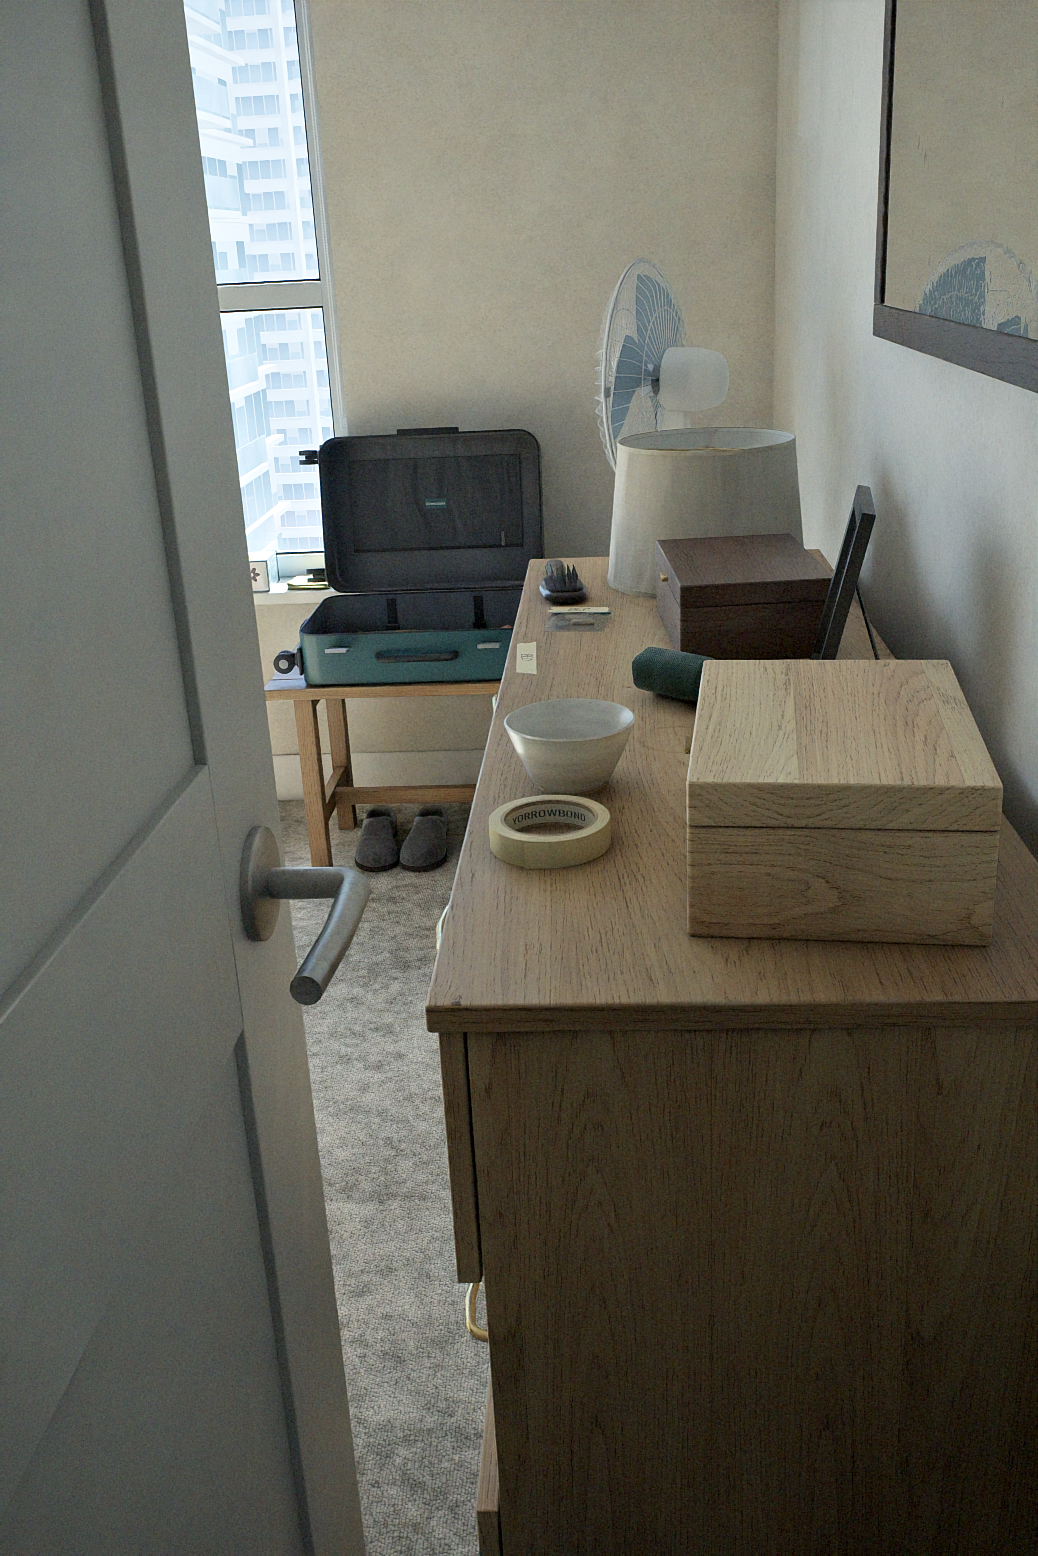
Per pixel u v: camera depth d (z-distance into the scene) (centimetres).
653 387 243.2
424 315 315.1
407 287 313.2
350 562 329.6
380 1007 257.1
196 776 67.3
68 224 54.7
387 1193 206.2
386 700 348.1
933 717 106.2
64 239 54.3
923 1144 95.5
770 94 295.0
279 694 291.1
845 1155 96.2
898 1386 103.0
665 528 191.9
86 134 56.7
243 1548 74.5
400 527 326.9
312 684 292.0
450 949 100.4
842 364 221.7
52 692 52.4
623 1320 102.4
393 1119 223.7
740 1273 100.2
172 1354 64.1
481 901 107.5
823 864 96.6
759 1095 94.9
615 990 93.8
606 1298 101.7
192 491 67.1
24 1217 47.7
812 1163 96.6
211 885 69.0
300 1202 85.3
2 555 48.5
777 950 97.9
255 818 77.0
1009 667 132.0
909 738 102.1
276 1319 81.0
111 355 58.9
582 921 103.5
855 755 99.3
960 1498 106.4
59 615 53.1
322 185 317.9
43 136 52.5
